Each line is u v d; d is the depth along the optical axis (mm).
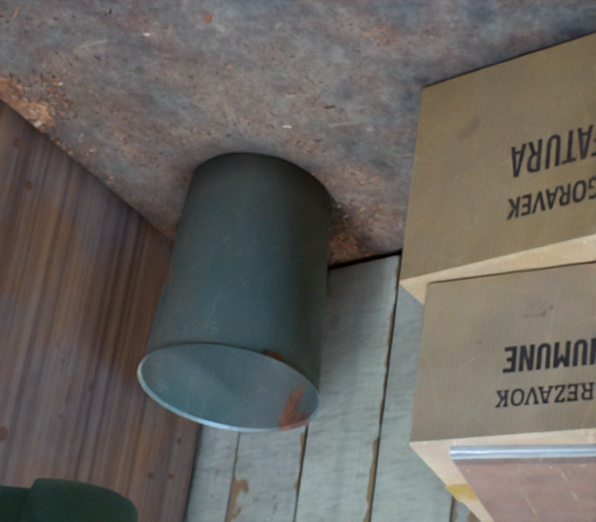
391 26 2091
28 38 2238
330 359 2538
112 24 2182
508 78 2093
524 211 1982
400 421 2404
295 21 2114
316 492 2441
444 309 2013
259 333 2251
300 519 2437
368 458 2409
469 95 2124
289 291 2303
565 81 2029
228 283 2281
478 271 2005
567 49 2050
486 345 1961
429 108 2161
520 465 1918
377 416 2433
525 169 2010
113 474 2446
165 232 2626
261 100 2275
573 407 1867
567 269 1952
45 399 2354
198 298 2281
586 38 2038
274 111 2292
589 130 1971
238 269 2292
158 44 2203
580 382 1877
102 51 2237
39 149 2422
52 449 2350
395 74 2176
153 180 2498
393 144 2315
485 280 2003
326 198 2436
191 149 2408
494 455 1911
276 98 2265
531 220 1969
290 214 2356
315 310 2341
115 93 2317
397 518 2332
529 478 1945
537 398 1895
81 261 2460
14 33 2234
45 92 2343
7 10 2192
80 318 2439
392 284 2527
